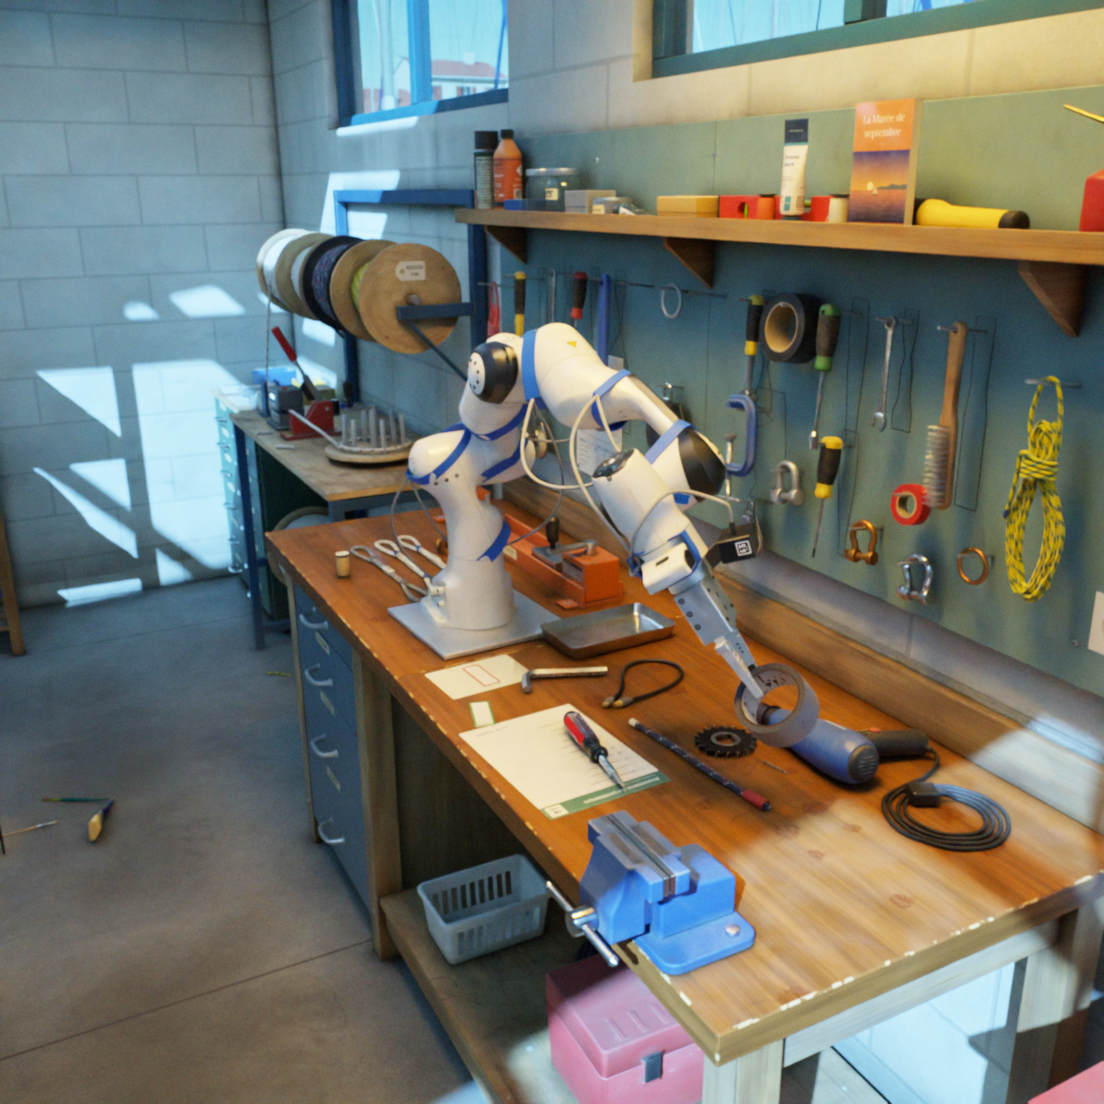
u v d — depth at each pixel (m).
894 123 1.487
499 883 2.582
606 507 1.478
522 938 2.375
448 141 3.132
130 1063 2.293
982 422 1.548
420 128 3.301
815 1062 2.050
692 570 1.453
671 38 2.225
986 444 1.548
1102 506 1.399
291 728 3.709
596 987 1.957
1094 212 1.247
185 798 3.288
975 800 1.567
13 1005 2.458
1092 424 1.394
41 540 4.737
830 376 1.813
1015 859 1.439
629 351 2.364
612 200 2.188
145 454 4.841
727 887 1.293
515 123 2.748
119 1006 2.453
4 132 4.263
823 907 1.346
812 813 1.547
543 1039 2.109
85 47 4.311
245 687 4.016
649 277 2.251
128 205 4.537
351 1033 2.371
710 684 1.949
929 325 1.608
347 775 2.609
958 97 1.542
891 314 1.671
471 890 2.557
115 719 3.779
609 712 1.847
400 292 2.976
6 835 3.100
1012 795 1.590
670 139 2.112
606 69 2.338
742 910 1.341
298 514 4.239
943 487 1.557
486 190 2.714
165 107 4.502
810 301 1.774
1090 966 1.500
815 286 1.812
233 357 4.904
